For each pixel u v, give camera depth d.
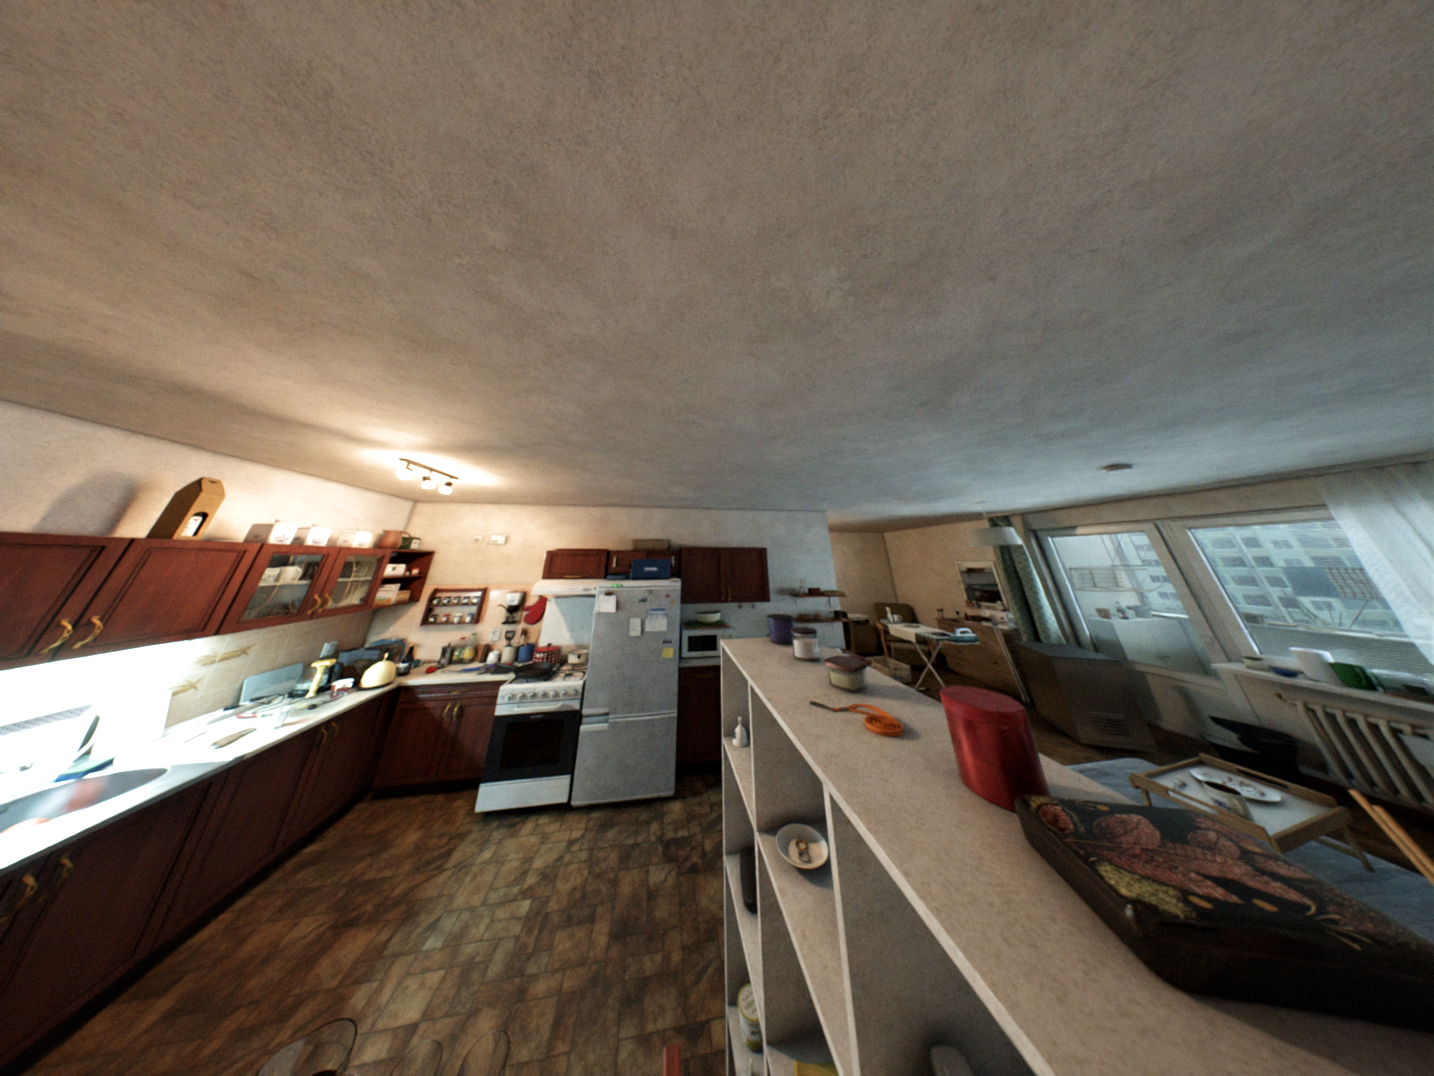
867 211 0.500
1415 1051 0.178
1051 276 0.616
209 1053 0.925
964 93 0.374
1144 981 0.207
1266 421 1.264
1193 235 0.539
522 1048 0.933
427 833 1.671
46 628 1.012
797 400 1.089
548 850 1.571
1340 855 1.113
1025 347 0.821
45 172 0.448
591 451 1.590
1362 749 1.830
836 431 1.352
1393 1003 0.188
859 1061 0.320
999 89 0.371
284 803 1.484
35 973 0.893
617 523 3.092
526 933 1.221
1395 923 0.208
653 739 1.951
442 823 1.735
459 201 0.485
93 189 0.468
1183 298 0.668
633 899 1.343
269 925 1.250
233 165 0.440
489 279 0.619
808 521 3.418
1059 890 0.265
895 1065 0.322
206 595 1.367
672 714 2.019
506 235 0.536
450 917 1.277
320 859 1.527
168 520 1.338
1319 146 0.423
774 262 0.585
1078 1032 0.185
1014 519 3.828
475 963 1.130
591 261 0.582
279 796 1.462
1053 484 2.308
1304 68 0.356
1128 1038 0.183
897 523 4.712
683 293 0.653
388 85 0.367
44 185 0.463
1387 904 0.954
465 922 1.259
